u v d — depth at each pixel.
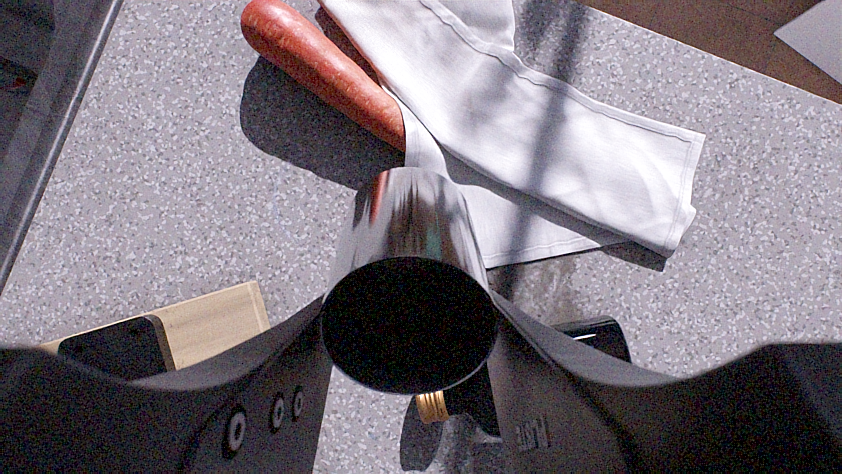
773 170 0.322
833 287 0.320
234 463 0.068
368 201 0.144
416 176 0.153
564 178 0.316
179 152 0.333
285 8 0.296
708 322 0.321
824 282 0.320
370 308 0.157
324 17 0.332
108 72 0.335
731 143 0.323
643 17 1.223
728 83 0.324
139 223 0.333
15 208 0.331
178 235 0.332
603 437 0.062
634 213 0.312
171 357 0.311
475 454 0.324
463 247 0.121
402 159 0.329
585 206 0.314
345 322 0.140
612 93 0.326
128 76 0.335
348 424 0.326
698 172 0.323
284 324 0.105
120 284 0.332
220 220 0.331
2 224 0.333
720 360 0.321
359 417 0.326
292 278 0.329
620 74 0.326
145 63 0.335
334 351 0.126
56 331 0.333
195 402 0.057
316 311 0.119
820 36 1.135
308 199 0.330
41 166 0.331
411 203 0.134
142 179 0.333
